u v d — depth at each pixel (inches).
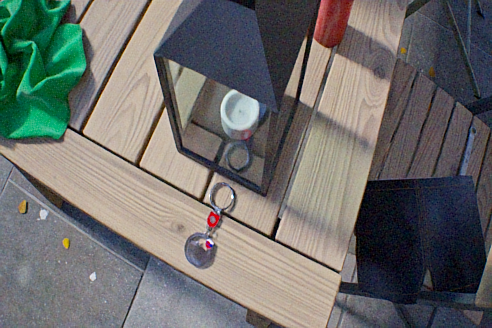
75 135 22.24
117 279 48.28
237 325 47.13
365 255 32.18
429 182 33.51
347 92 23.57
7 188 51.31
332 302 19.82
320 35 23.92
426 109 35.87
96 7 25.15
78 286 47.73
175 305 47.62
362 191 21.70
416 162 34.17
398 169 33.92
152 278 48.53
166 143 22.24
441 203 32.93
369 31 25.05
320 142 22.52
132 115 22.74
